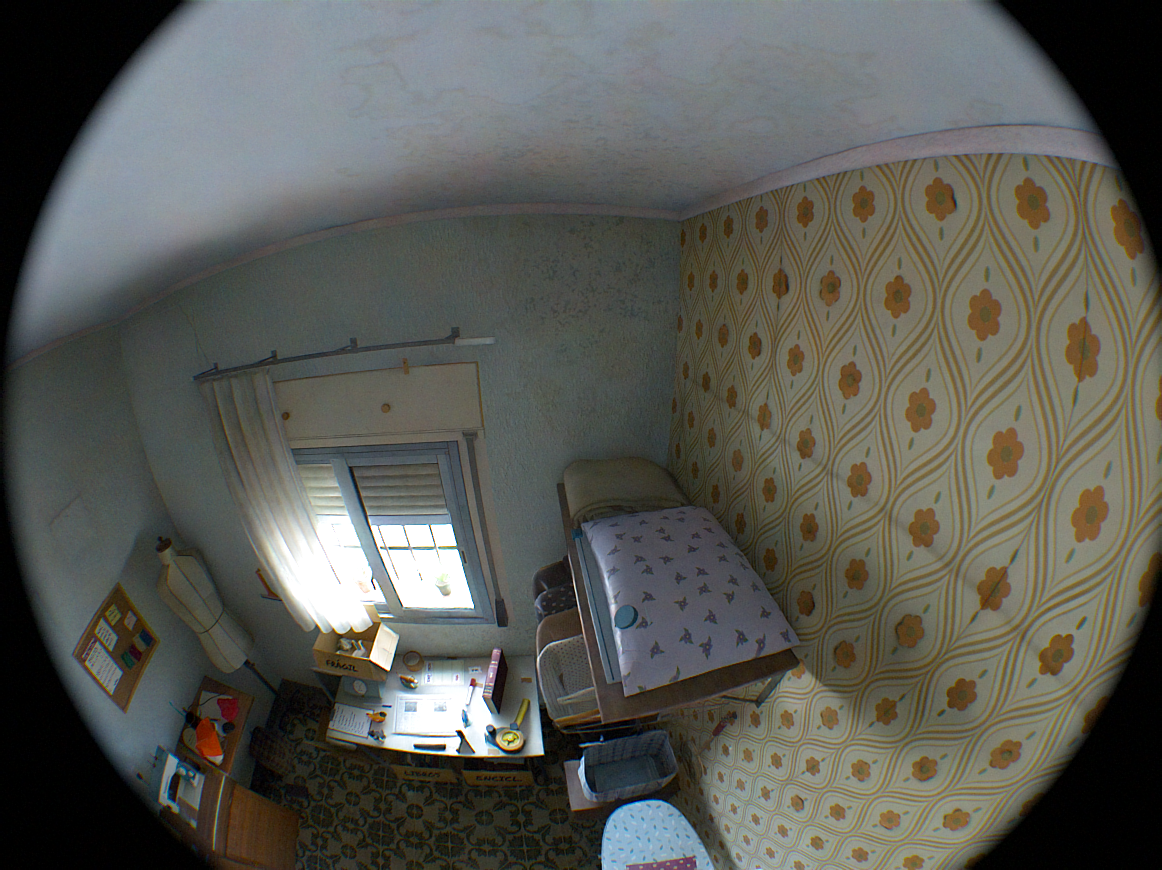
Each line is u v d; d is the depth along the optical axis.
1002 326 0.186
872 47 0.105
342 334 0.895
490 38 0.178
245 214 0.418
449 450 1.075
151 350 0.681
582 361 1.057
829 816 0.265
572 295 0.981
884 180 0.291
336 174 0.415
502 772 1.209
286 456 0.938
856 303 0.403
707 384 0.905
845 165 0.332
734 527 0.791
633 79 0.263
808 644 0.494
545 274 0.947
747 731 0.625
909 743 0.210
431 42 0.166
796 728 0.462
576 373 1.068
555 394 1.081
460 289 0.921
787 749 0.465
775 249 0.564
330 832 0.605
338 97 0.205
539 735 1.093
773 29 0.136
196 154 0.151
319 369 0.915
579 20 0.163
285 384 0.897
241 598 1.172
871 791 0.220
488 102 0.303
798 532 0.562
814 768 0.369
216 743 0.453
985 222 0.170
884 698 0.293
